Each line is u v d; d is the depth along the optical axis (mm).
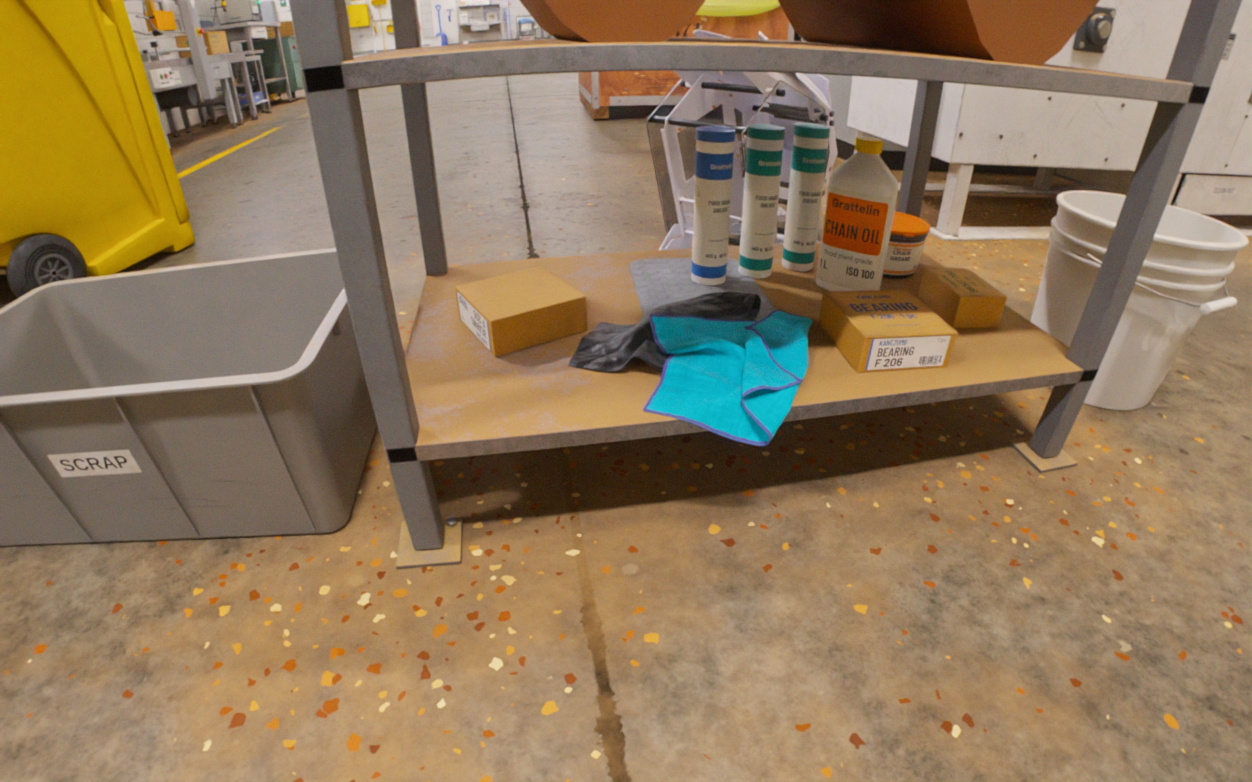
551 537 708
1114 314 655
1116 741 446
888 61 464
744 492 765
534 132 3181
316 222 1872
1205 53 488
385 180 2335
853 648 559
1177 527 656
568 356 746
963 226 1743
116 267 1490
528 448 623
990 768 442
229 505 663
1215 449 784
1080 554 634
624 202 1902
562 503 757
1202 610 549
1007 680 510
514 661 563
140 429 587
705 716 508
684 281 929
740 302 834
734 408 639
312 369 622
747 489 769
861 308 737
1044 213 1920
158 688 517
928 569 637
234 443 612
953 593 605
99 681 518
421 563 664
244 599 618
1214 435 814
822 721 496
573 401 663
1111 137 1532
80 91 1331
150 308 880
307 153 3087
